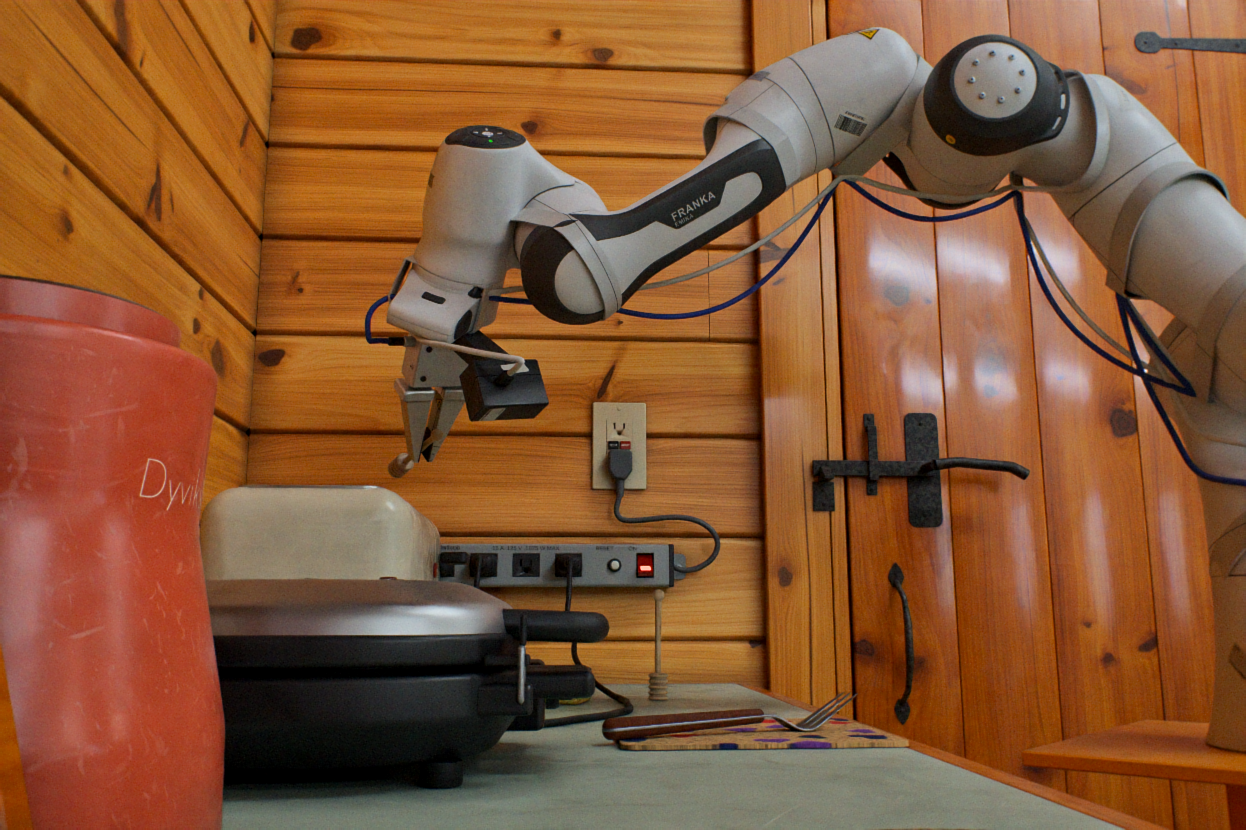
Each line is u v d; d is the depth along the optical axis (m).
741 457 1.377
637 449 1.363
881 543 1.349
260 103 1.370
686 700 1.062
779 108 0.943
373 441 1.346
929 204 1.057
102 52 0.890
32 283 0.312
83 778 0.282
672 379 1.390
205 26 1.151
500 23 1.465
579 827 0.432
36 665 0.282
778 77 0.959
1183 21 1.521
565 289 0.900
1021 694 1.327
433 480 1.343
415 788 0.529
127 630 0.303
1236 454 0.912
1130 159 0.913
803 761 0.623
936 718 1.314
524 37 1.464
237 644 0.504
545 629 0.574
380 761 0.516
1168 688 1.342
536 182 0.963
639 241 0.908
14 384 0.295
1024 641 1.339
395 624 0.520
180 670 0.319
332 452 1.340
